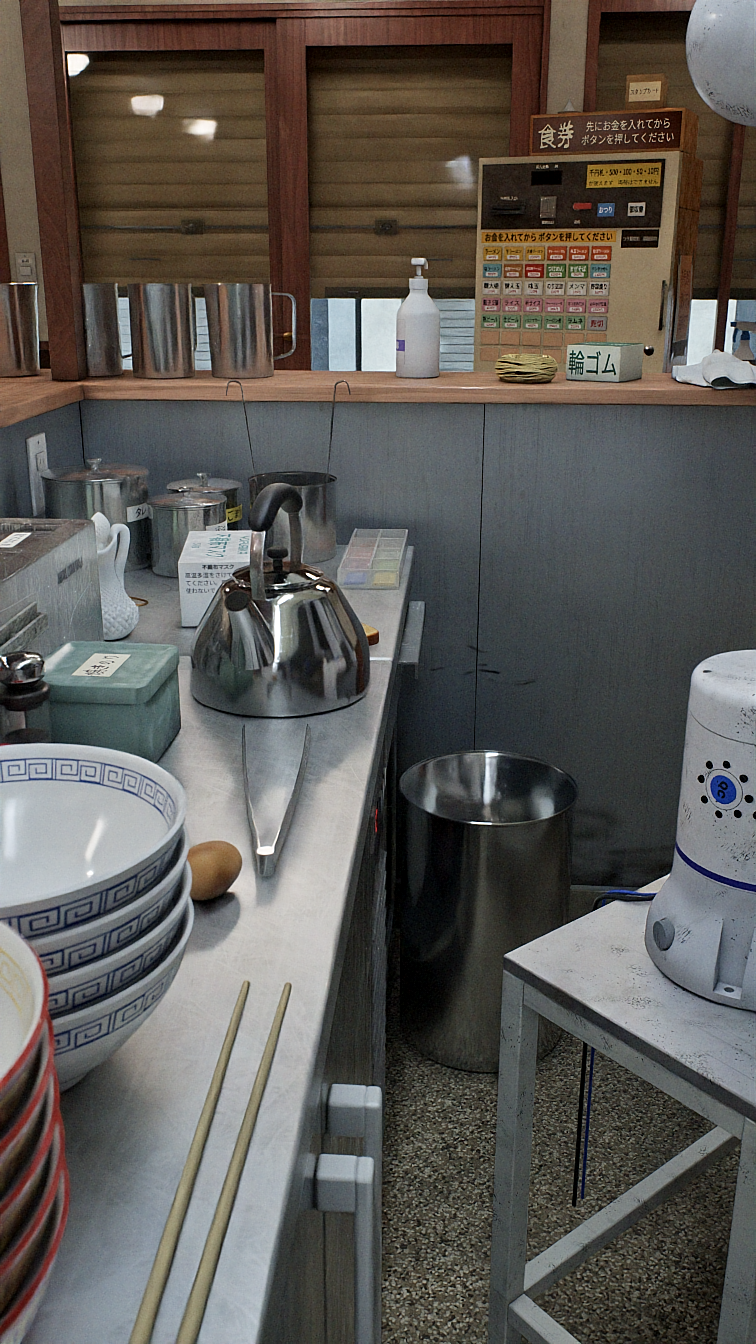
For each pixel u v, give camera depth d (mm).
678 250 3532
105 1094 664
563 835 1843
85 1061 617
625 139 3452
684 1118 1825
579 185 3492
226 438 2057
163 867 625
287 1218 588
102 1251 558
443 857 1821
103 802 725
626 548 2069
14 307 2084
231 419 2046
